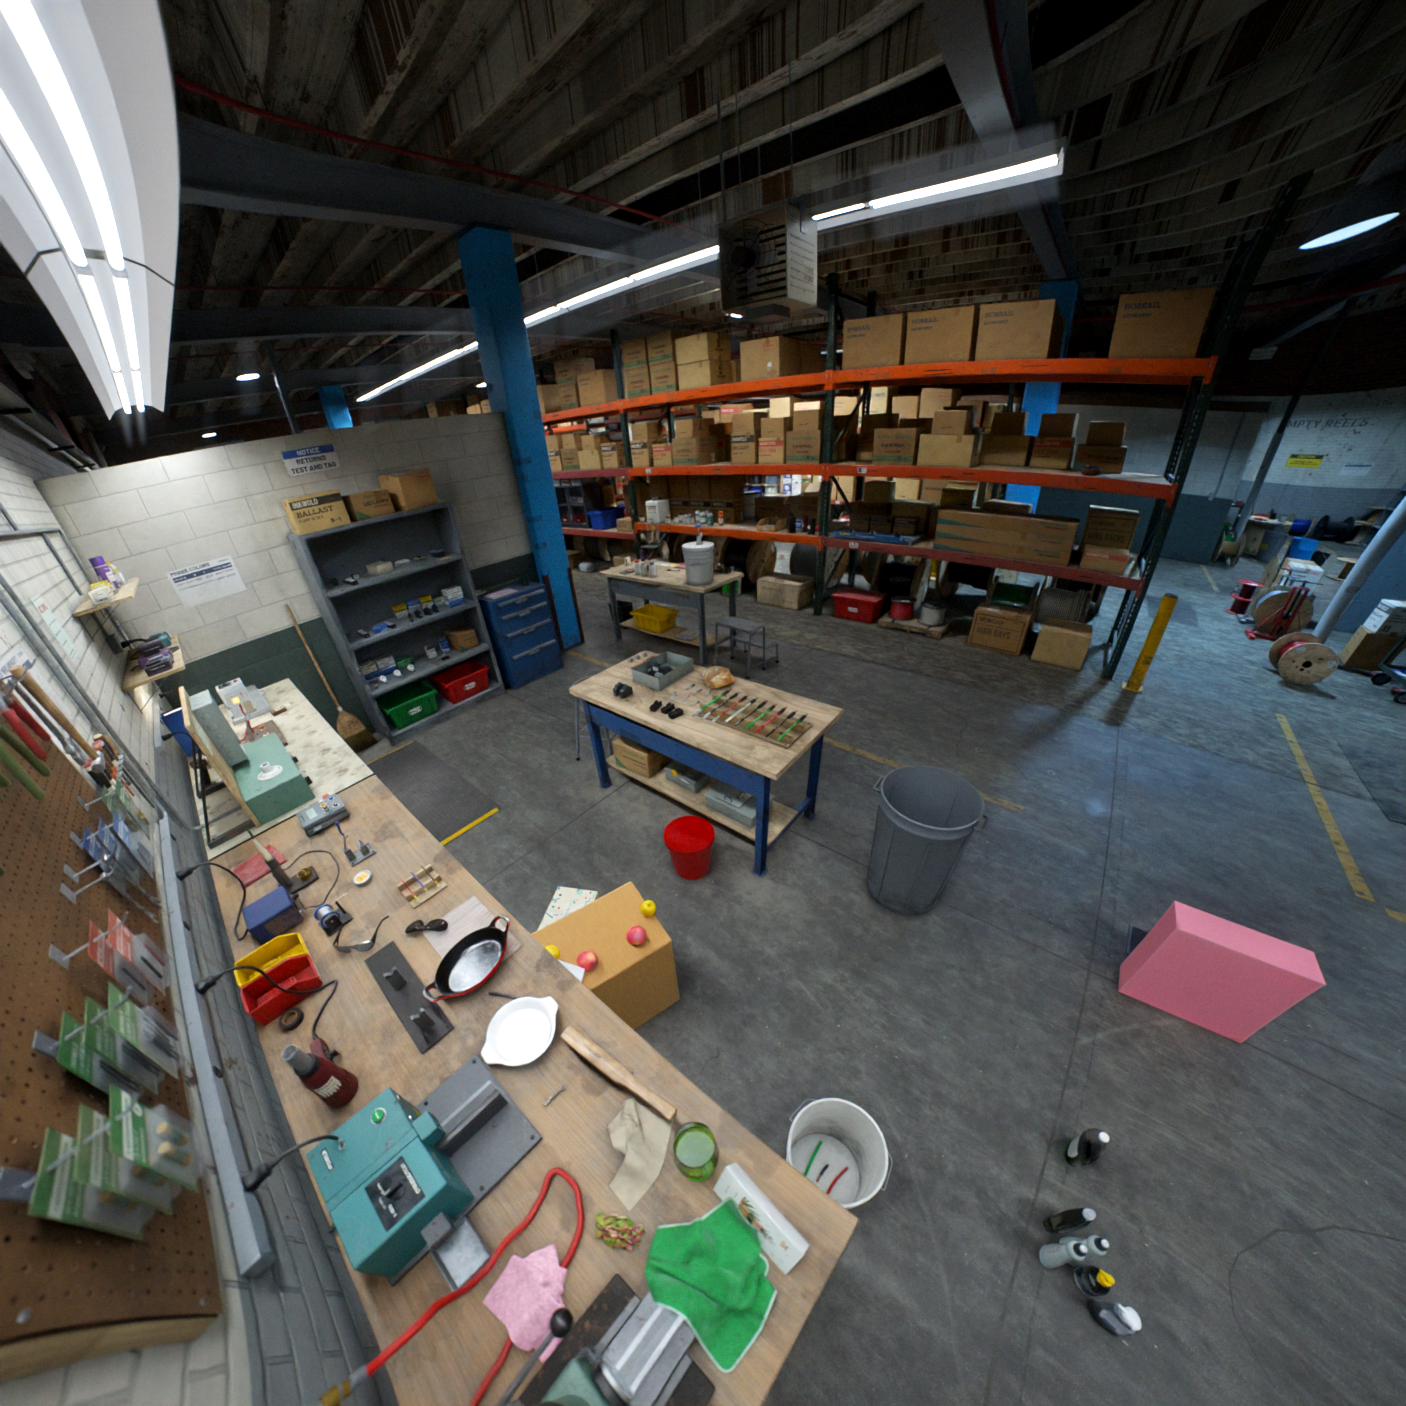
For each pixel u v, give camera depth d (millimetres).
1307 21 2312
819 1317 1159
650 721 2604
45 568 1744
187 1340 472
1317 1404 965
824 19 2055
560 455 7733
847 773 3328
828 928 2325
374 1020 1229
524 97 2629
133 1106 465
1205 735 3279
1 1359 352
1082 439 7653
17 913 611
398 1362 664
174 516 2802
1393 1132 1301
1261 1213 1186
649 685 2934
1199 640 4694
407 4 1807
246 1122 896
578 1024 1202
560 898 2500
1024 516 4145
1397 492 7948
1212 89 2532
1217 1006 1581
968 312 3526
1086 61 2448
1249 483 9456
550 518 4899
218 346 6504
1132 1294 1095
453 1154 945
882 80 2383
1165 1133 1390
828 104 2609
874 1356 1073
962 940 2182
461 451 4112
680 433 6053
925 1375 1031
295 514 3078
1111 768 3090
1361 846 2235
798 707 2604
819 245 5356
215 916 1580
